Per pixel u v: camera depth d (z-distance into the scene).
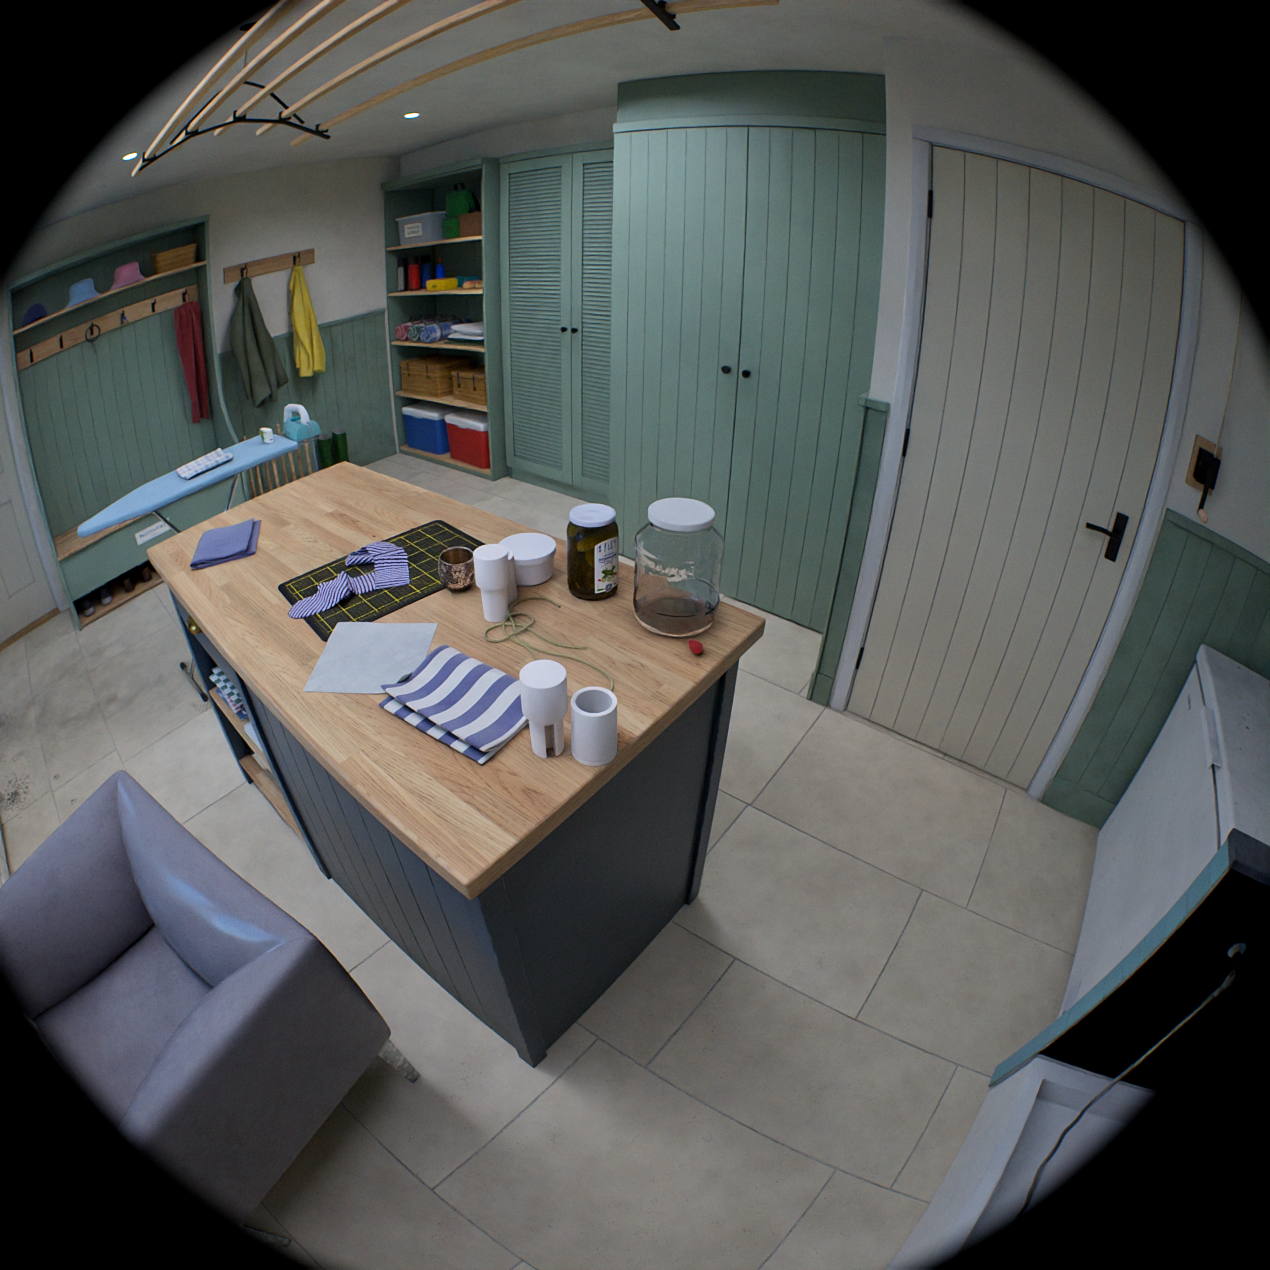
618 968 1.466
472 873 0.743
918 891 1.681
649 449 2.943
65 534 2.710
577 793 0.867
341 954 1.486
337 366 4.029
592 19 0.688
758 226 2.108
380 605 1.236
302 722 0.951
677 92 1.970
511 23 1.269
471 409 4.395
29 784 1.754
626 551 3.317
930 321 1.562
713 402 2.623
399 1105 1.139
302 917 1.566
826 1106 1.153
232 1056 0.635
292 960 0.779
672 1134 1.124
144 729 2.136
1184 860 0.922
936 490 1.796
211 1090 0.585
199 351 3.028
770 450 2.561
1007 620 1.805
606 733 0.876
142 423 2.977
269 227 3.100
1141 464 1.305
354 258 3.736
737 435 2.626
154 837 0.929
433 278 4.305
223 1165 0.574
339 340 3.948
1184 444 1.177
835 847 1.849
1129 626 1.499
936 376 1.633
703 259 2.321
